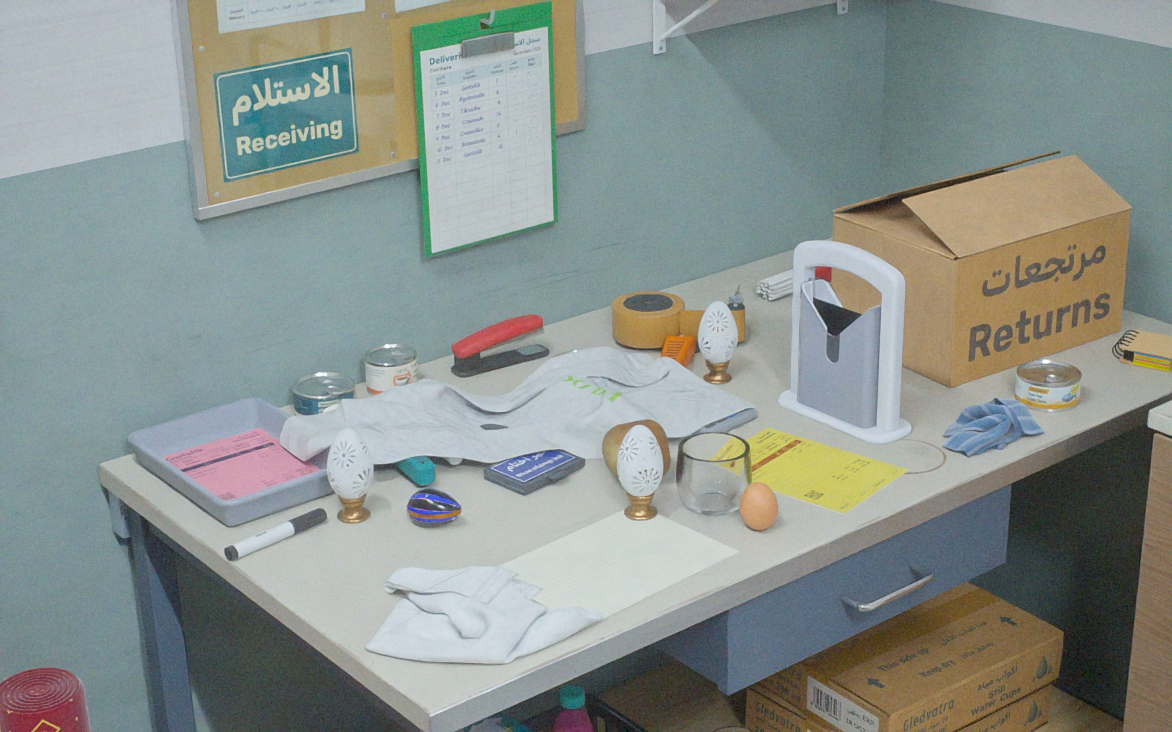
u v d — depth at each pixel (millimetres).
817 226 3126
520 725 2523
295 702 2732
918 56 3048
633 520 2228
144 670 2551
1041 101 2877
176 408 2461
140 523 2397
